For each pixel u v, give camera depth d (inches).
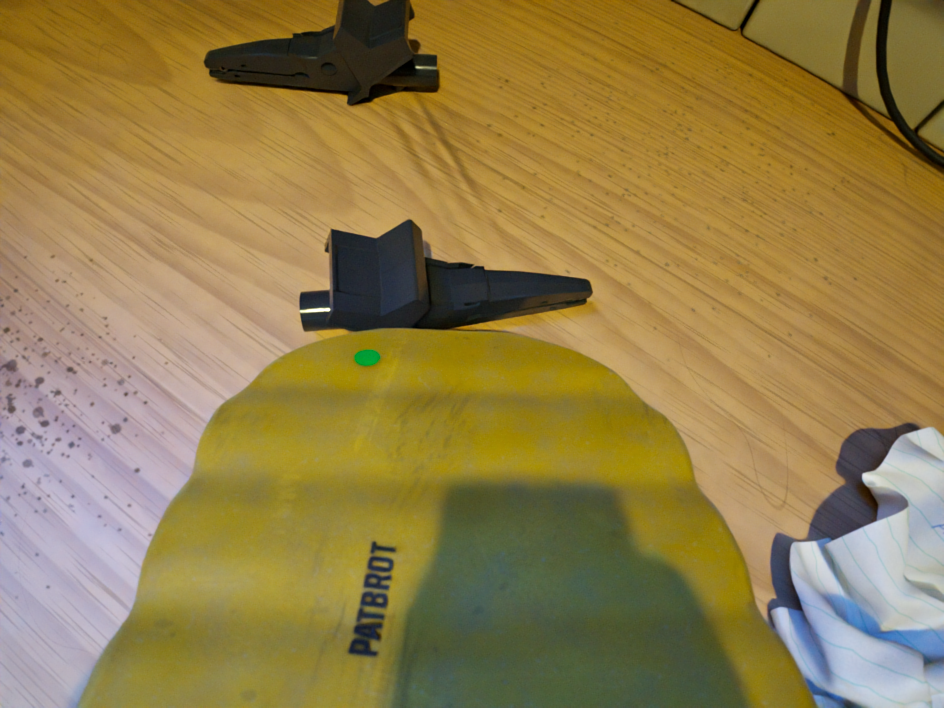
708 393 6.83
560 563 2.99
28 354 6.31
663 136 8.54
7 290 6.62
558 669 2.49
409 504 3.27
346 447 3.63
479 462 3.63
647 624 2.75
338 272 5.62
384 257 5.90
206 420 6.19
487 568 2.93
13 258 6.80
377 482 3.45
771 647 2.63
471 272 6.39
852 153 8.84
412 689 2.36
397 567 2.90
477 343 4.79
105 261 6.89
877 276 7.82
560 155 8.18
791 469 6.52
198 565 2.80
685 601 2.87
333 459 3.56
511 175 7.95
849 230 8.13
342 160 7.82
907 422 6.90
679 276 7.49
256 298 6.85
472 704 2.33
